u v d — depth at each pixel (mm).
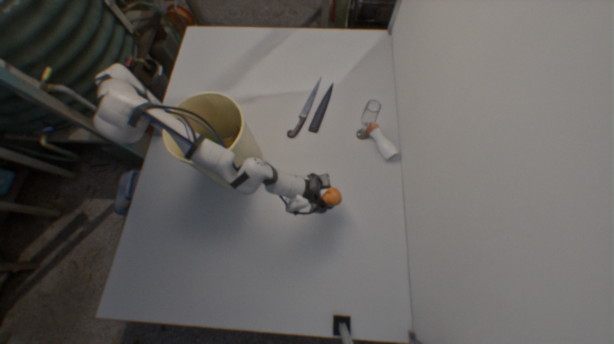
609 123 280
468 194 539
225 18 2586
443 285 625
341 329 728
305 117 1078
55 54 1307
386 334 795
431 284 689
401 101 1032
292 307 830
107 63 1555
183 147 549
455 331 562
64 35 1296
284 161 1018
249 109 1112
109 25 1548
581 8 317
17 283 1728
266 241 908
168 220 946
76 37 1362
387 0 2145
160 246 913
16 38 1150
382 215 928
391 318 810
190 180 1001
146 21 1941
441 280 636
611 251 272
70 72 1401
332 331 802
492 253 457
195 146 543
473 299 504
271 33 1271
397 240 895
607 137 281
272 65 1197
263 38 1260
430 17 782
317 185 658
